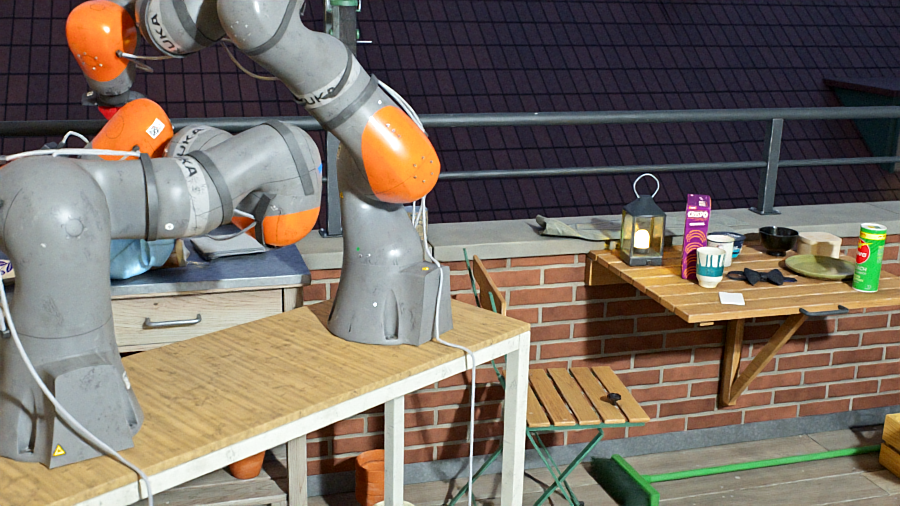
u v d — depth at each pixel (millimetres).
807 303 2580
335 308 2044
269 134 1687
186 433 1588
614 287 3114
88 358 1488
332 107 1833
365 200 2005
